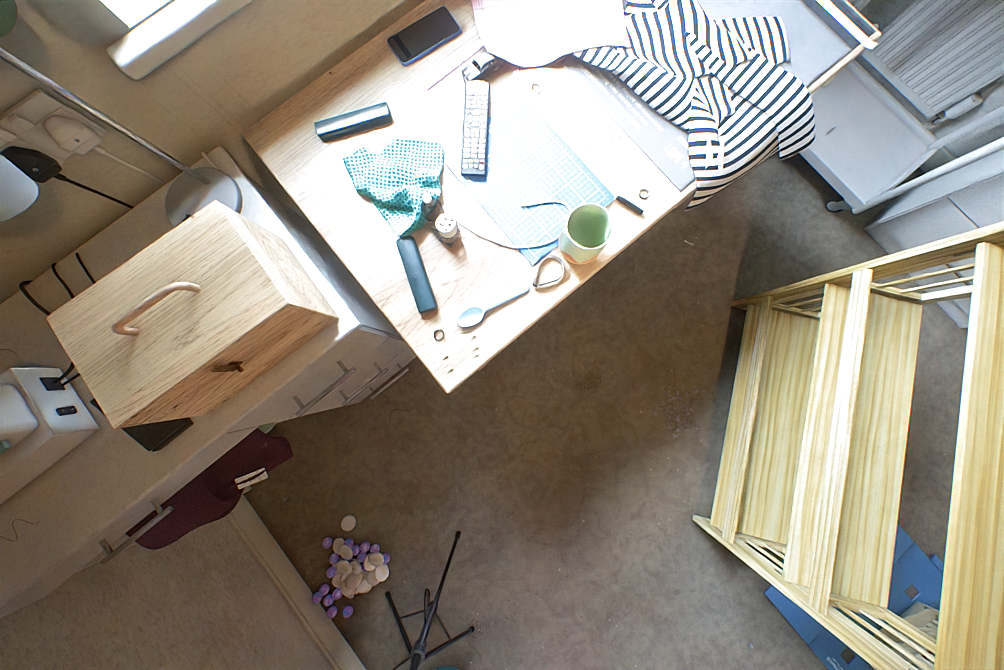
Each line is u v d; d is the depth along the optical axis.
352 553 1.275
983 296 0.663
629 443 1.358
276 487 1.348
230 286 0.516
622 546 1.317
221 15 0.541
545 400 1.379
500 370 1.393
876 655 0.678
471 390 1.385
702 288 1.425
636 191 0.685
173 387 0.502
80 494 0.637
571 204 0.679
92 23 0.492
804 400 1.286
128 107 0.589
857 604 0.892
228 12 0.544
